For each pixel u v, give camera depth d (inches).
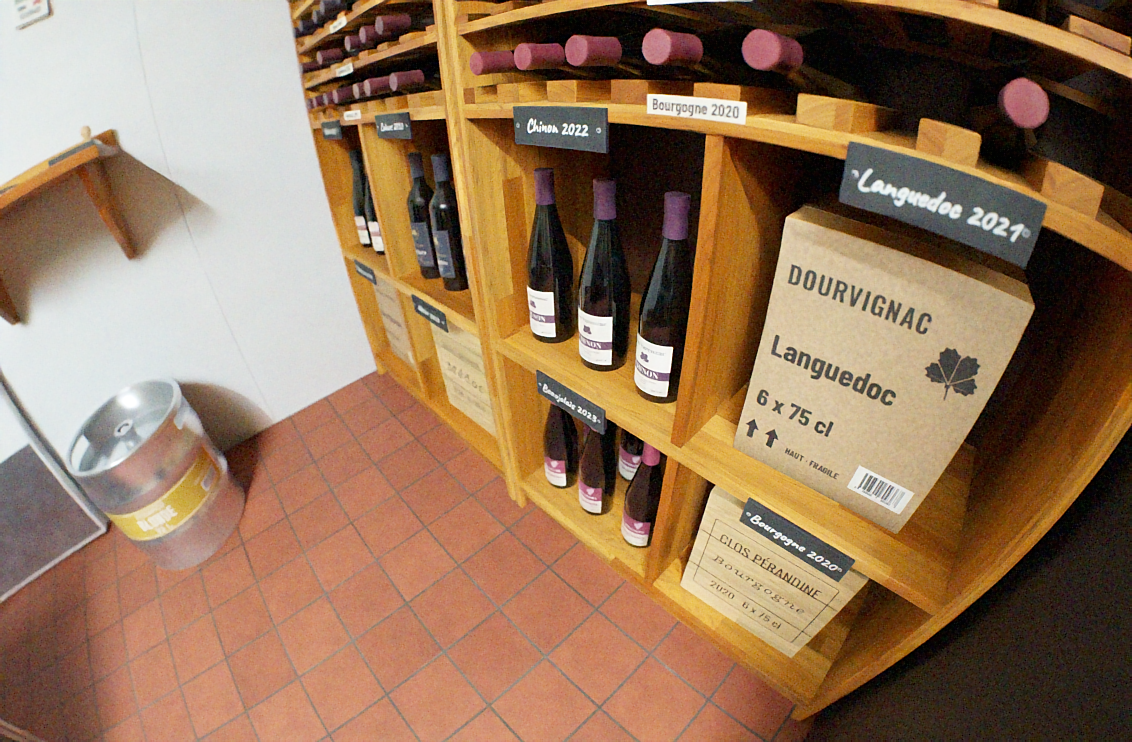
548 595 36.12
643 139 29.02
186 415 36.34
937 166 8.80
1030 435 12.93
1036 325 15.50
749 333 23.20
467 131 23.12
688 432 22.42
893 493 16.46
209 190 38.11
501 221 27.71
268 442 52.26
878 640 19.40
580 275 35.39
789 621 24.84
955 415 13.18
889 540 16.90
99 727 20.48
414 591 36.49
